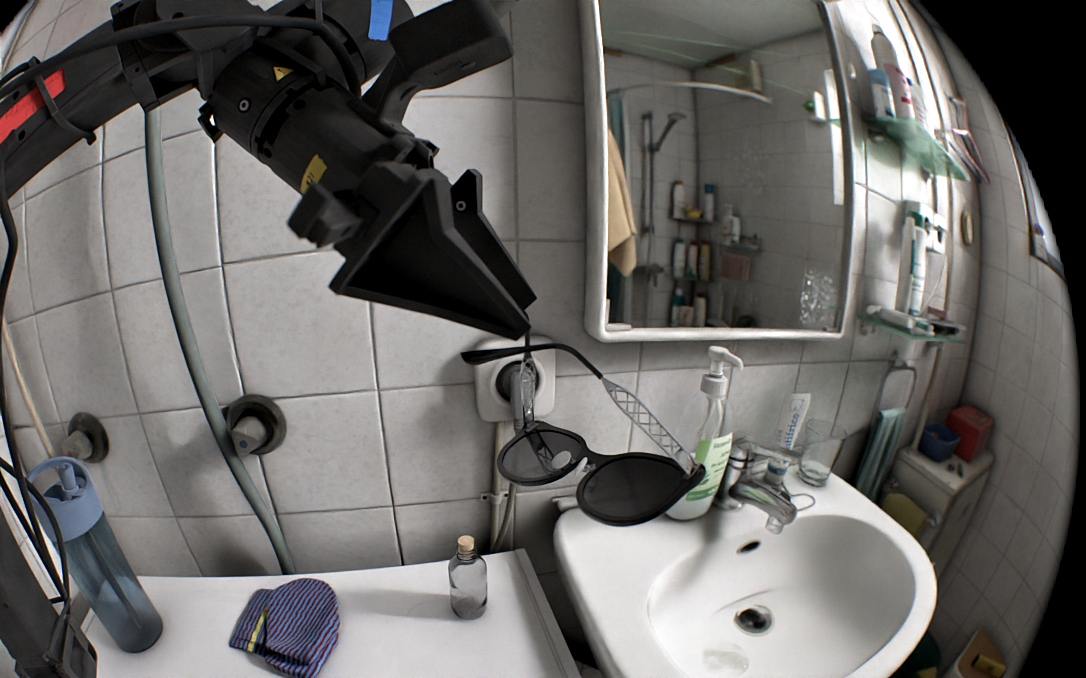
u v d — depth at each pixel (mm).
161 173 299
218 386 432
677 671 312
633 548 470
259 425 429
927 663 660
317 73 154
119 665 317
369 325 435
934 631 713
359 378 456
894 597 349
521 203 408
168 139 316
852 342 550
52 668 166
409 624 429
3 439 368
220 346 415
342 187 170
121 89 120
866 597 396
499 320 193
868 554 431
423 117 359
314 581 479
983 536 587
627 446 545
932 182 441
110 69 104
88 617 365
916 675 624
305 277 405
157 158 289
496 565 514
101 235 336
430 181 142
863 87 364
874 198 449
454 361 465
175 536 497
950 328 451
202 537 503
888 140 406
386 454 497
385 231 151
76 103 102
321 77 158
